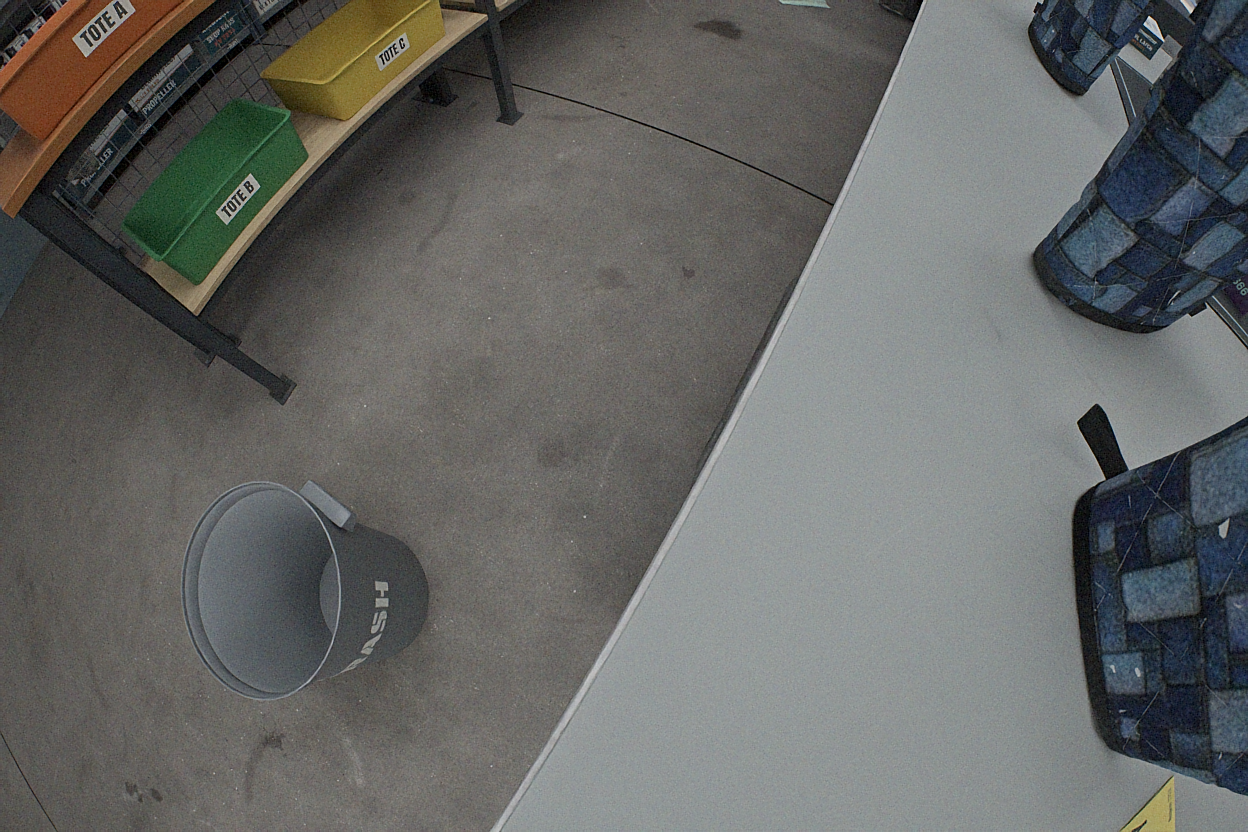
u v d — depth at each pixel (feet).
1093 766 0.522
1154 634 0.442
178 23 1.488
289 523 2.887
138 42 1.399
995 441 0.687
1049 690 0.570
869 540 0.648
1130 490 0.528
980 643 0.600
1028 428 0.693
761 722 0.582
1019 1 1.213
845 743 0.569
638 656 0.609
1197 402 0.709
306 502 2.276
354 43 3.467
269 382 3.714
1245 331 0.765
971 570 0.631
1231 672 0.299
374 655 2.800
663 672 0.603
